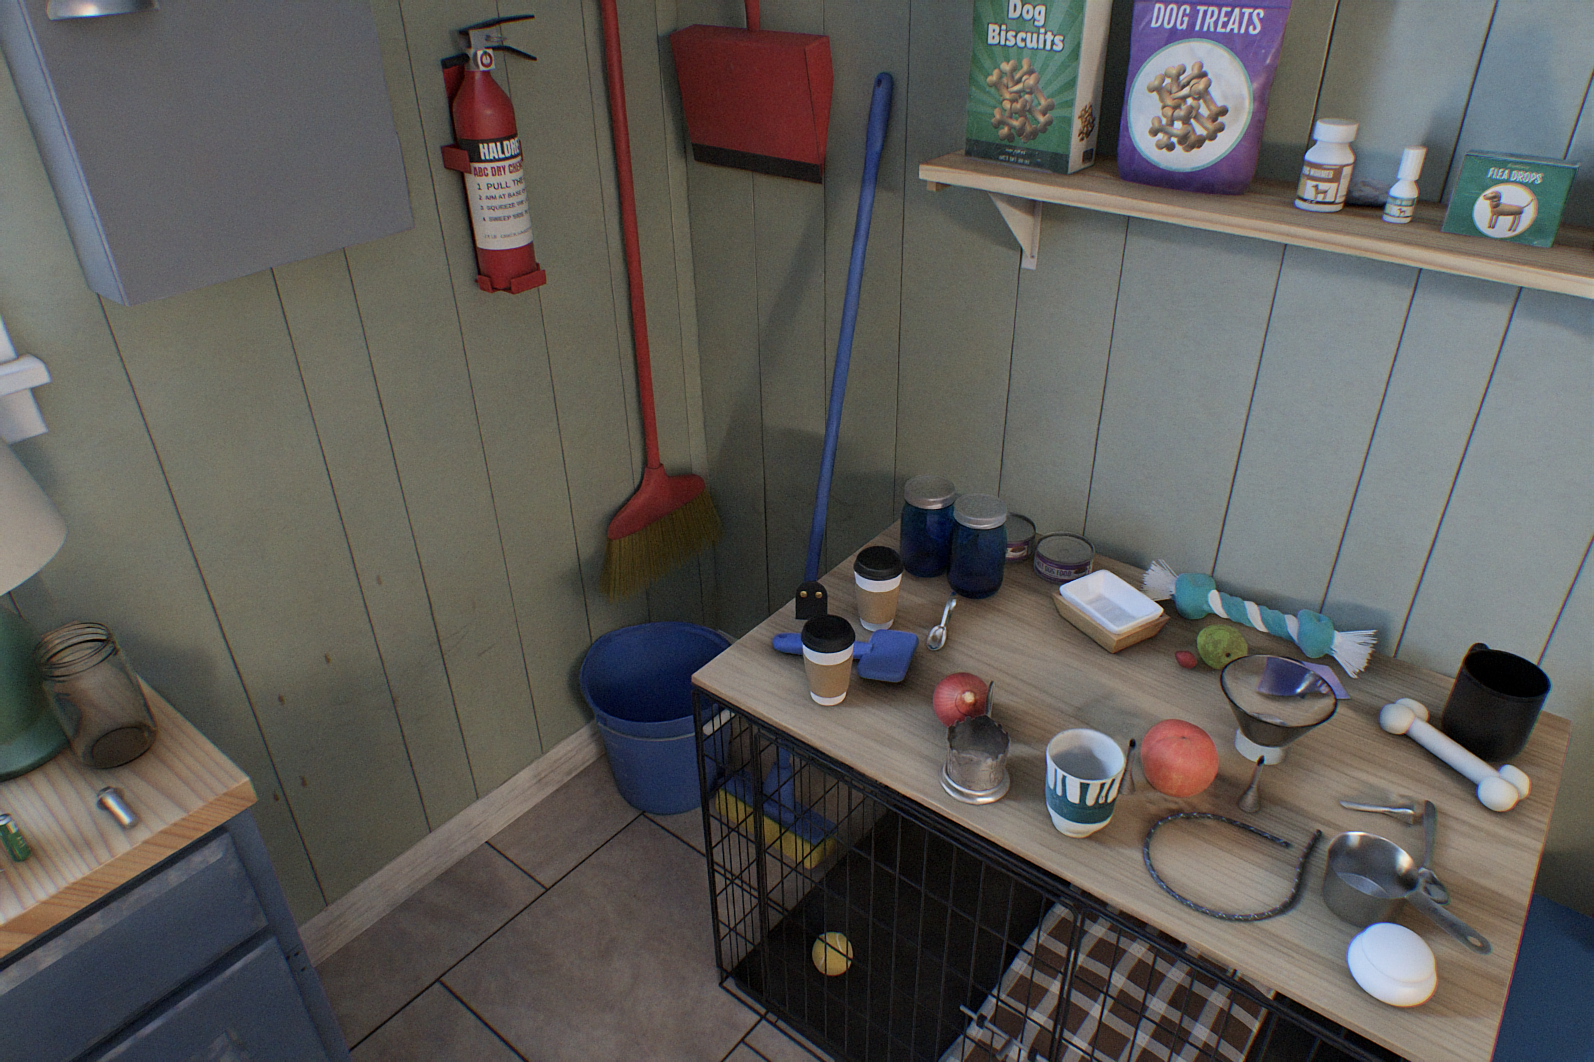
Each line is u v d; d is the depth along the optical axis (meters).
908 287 1.667
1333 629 1.366
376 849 1.804
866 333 1.760
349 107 1.256
